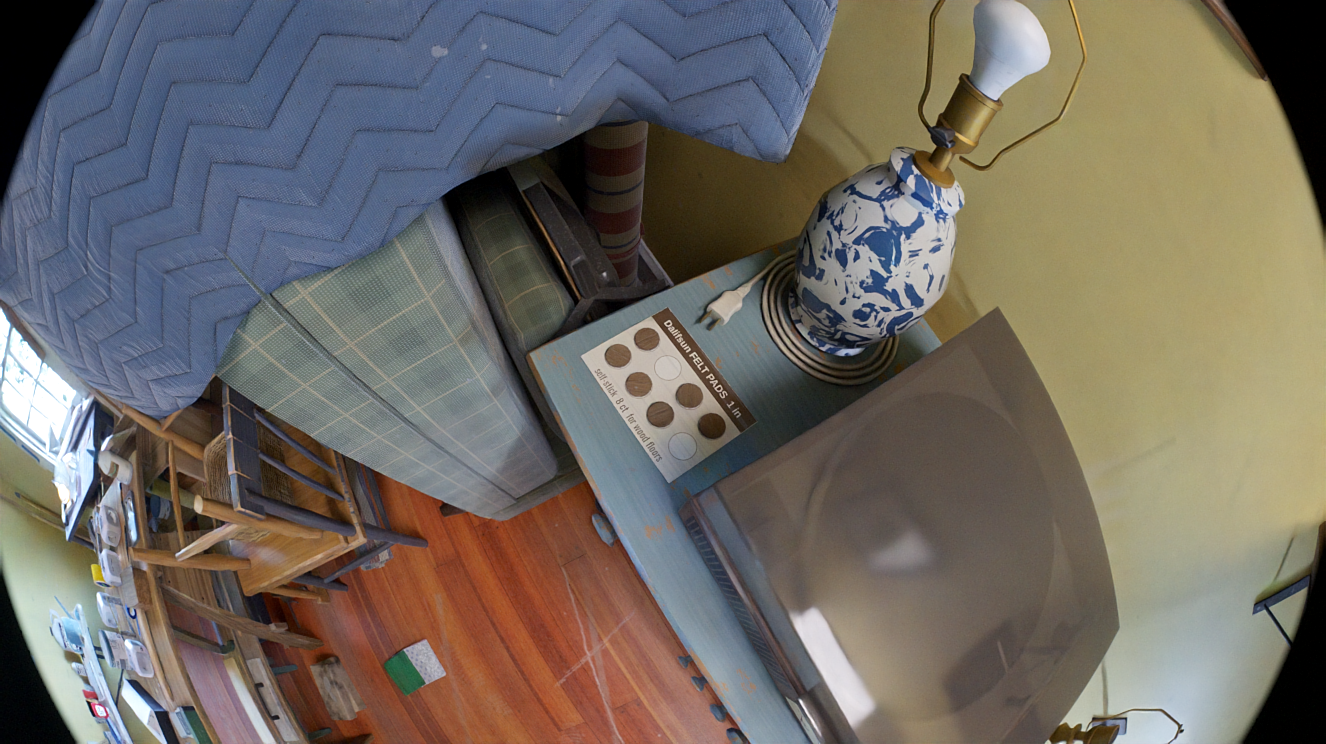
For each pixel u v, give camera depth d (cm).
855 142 53.9
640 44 24.0
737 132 27.2
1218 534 12.1
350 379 36.8
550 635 115.2
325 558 74.8
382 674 102.3
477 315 46.2
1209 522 14.4
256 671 68.4
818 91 53.9
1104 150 20.9
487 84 21.4
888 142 48.7
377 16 12.7
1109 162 21.1
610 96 27.9
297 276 23.5
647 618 119.6
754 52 22.8
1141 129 14.4
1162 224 17.4
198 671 75.4
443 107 20.9
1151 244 20.0
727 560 30.9
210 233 15.4
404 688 101.4
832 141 57.6
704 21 21.8
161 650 27.8
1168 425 22.9
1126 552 30.6
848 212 33.0
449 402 52.6
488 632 113.4
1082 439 37.6
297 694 90.6
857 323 37.9
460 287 40.6
